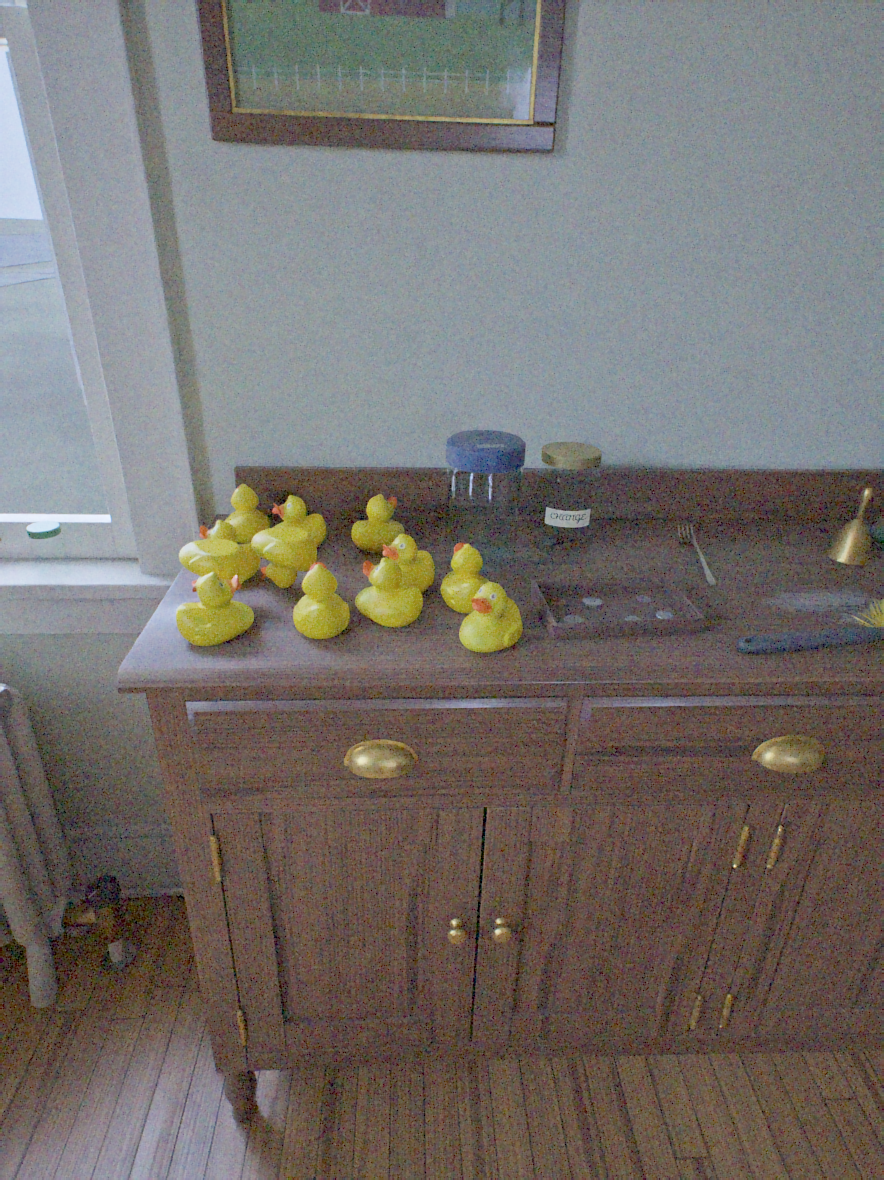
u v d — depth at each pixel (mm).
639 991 1106
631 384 1166
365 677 797
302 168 1009
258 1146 1183
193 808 889
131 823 1528
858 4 962
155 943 1494
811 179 1049
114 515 1264
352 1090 1256
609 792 902
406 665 803
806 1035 1162
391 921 1009
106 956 1461
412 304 1094
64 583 1213
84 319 1119
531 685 808
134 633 1326
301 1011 1086
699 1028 1142
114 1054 1303
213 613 820
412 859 958
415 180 1022
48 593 1215
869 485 1205
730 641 866
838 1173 1176
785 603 956
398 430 1180
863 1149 1207
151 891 1583
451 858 951
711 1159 1184
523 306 1104
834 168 1044
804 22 967
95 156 975
